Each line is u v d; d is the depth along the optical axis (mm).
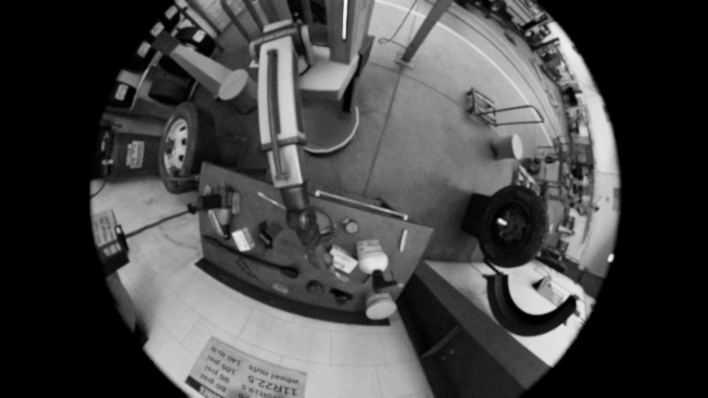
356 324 564
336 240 578
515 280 1180
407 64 1284
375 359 386
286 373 223
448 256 1703
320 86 410
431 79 1341
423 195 1533
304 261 582
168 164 551
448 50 1266
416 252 619
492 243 920
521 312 393
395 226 590
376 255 462
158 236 389
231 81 818
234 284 518
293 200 346
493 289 645
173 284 263
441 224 1610
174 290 243
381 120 1384
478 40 1212
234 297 477
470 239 1705
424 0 994
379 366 345
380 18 1125
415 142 1443
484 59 1299
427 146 1459
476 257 1786
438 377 220
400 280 638
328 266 456
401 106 1375
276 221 548
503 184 1644
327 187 1216
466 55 1285
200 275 451
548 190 1598
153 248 291
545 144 1709
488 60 1302
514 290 923
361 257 465
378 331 573
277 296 590
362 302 643
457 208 1601
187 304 247
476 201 1485
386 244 599
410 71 1311
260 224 543
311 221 377
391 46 1236
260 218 540
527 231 607
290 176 329
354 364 348
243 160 1319
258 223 542
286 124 291
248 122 1261
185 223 712
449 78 1347
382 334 553
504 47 1217
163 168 515
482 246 1008
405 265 625
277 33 206
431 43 1240
